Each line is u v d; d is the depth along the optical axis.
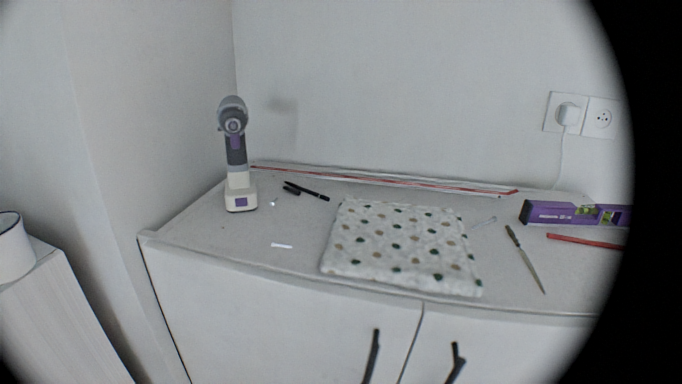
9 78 0.366
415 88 0.568
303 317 0.354
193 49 0.529
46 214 0.469
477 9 0.472
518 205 0.481
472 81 0.524
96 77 0.347
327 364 0.379
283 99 0.674
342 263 0.343
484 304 0.286
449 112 0.562
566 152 0.500
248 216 0.488
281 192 0.570
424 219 0.429
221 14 0.598
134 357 0.588
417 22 0.520
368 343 0.335
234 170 0.495
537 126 0.507
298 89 0.653
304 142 0.698
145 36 0.414
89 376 0.440
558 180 0.499
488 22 0.474
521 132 0.523
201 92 0.571
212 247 0.409
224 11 0.607
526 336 0.258
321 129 0.671
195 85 0.550
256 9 0.614
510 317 0.265
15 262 0.329
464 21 0.489
